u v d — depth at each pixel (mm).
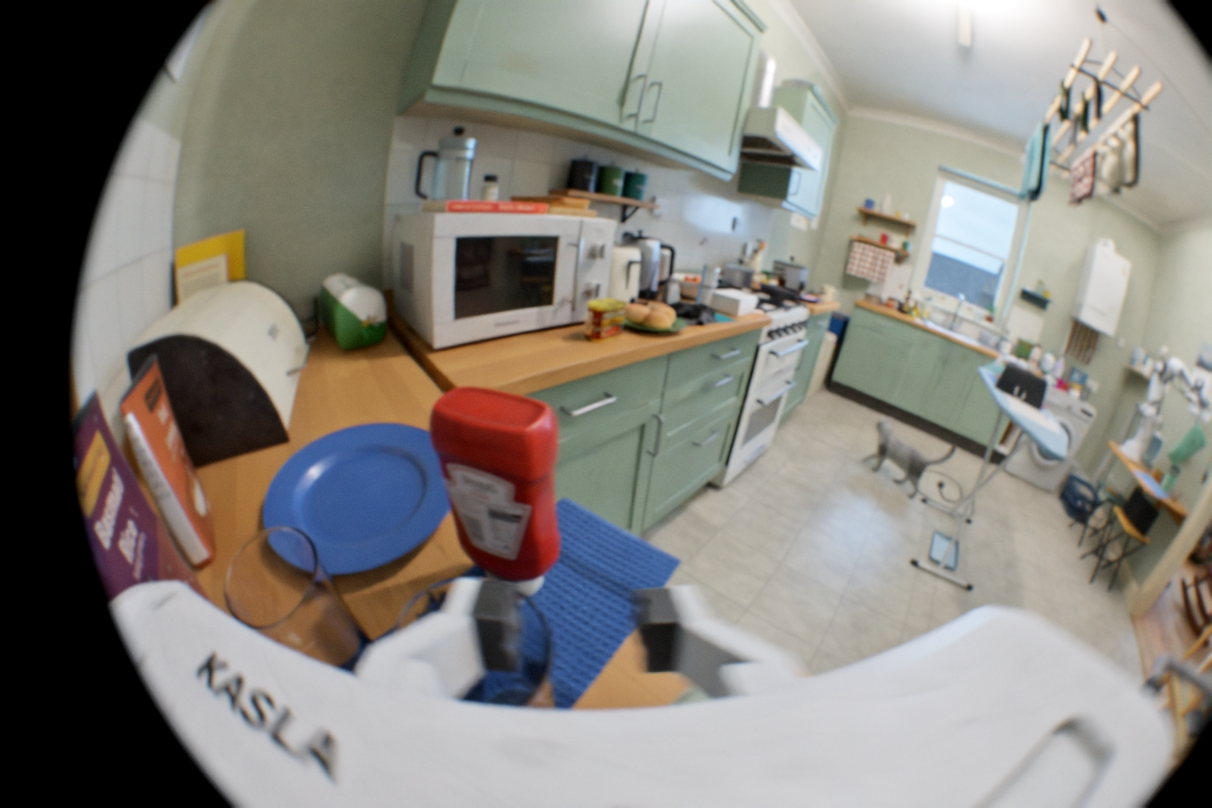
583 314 913
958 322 2989
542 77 631
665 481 1345
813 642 1118
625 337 901
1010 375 1320
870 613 1247
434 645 51
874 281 3380
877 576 1439
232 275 377
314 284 617
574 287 804
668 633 75
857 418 2997
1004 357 1725
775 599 1293
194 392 171
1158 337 1462
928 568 1466
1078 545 1598
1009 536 1734
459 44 437
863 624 1196
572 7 562
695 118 1081
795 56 1875
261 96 248
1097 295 1875
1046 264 2311
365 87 483
